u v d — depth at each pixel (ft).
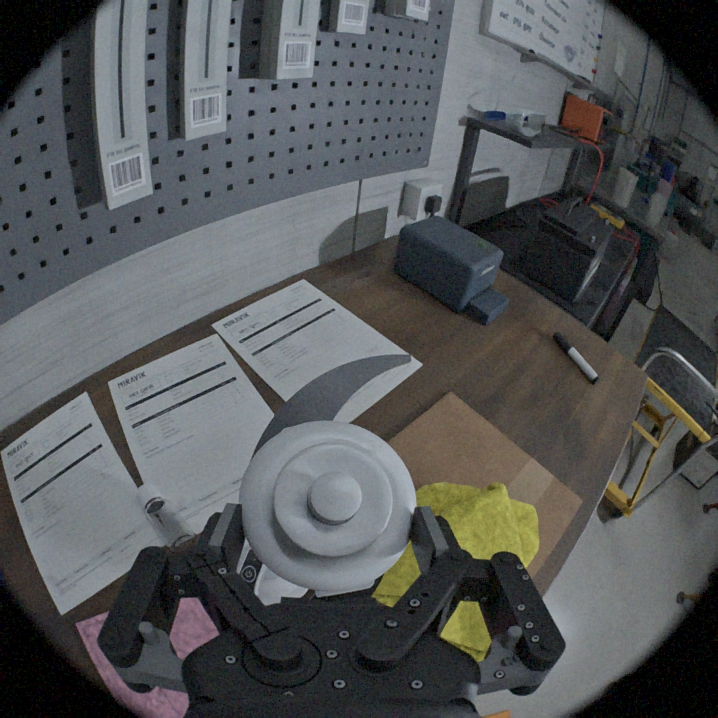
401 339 2.196
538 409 1.911
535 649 0.242
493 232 3.758
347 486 0.454
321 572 0.497
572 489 1.562
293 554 0.506
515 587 0.343
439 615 0.340
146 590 0.305
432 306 2.445
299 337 2.123
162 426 1.613
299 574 0.493
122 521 1.251
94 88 0.854
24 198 0.986
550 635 0.256
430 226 2.475
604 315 6.738
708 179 14.635
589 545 4.036
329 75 1.692
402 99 2.141
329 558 0.511
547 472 1.615
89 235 1.335
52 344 1.491
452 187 3.282
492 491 1.321
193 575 0.375
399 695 0.214
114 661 0.199
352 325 2.233
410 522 0.556
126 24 0.748
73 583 0.982
